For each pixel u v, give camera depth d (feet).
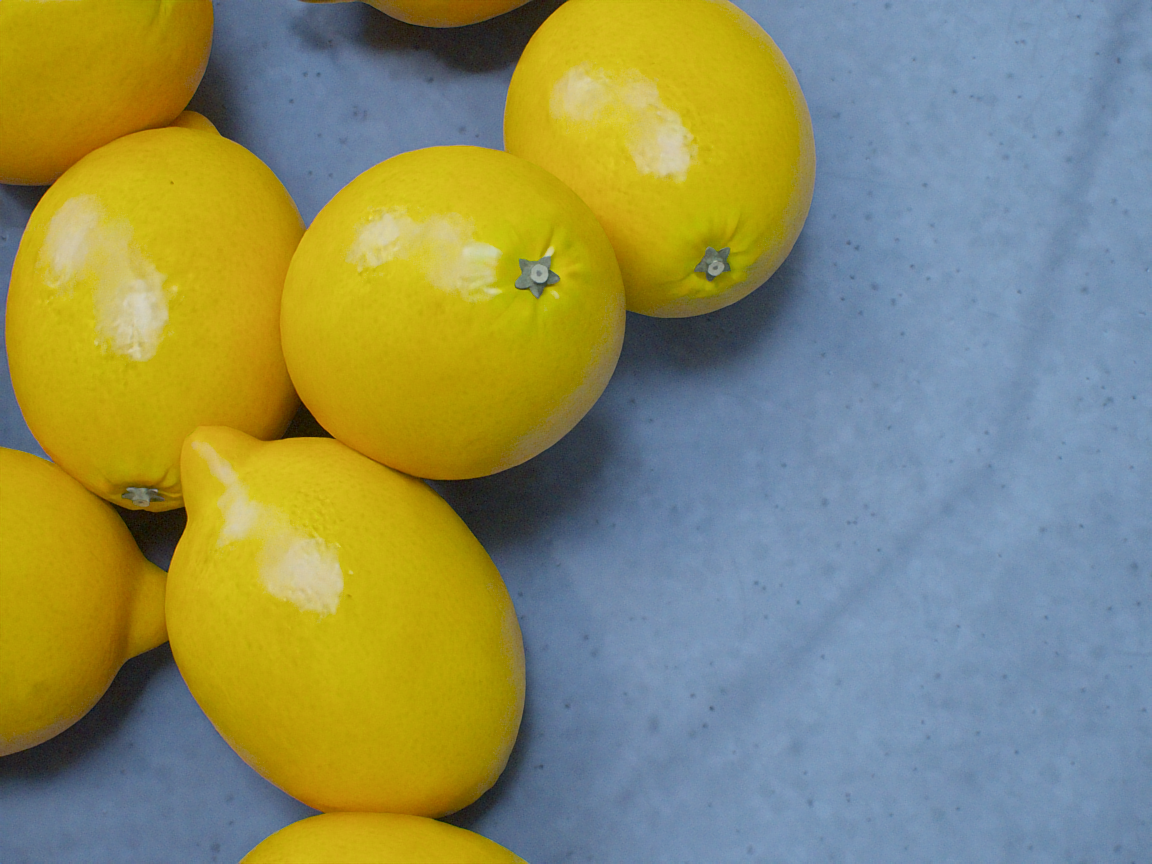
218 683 1.181
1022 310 1.410
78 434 1.224
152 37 1.260
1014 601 1.360
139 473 1.229
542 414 1.156
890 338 1.406
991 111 1.447
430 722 1.179
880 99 1.449
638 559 1.368
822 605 1.360
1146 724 1.340
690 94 1.228
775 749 1.337
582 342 1.140
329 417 1.203
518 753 1.337
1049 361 1.401
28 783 1.334
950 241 1.423
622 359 1.403
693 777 1.333
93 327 1.208
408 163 1.170
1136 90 1.450
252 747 1.197
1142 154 1.438
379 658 1.160
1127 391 1.396
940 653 1.352
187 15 1.277
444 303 1.110
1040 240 1.423
